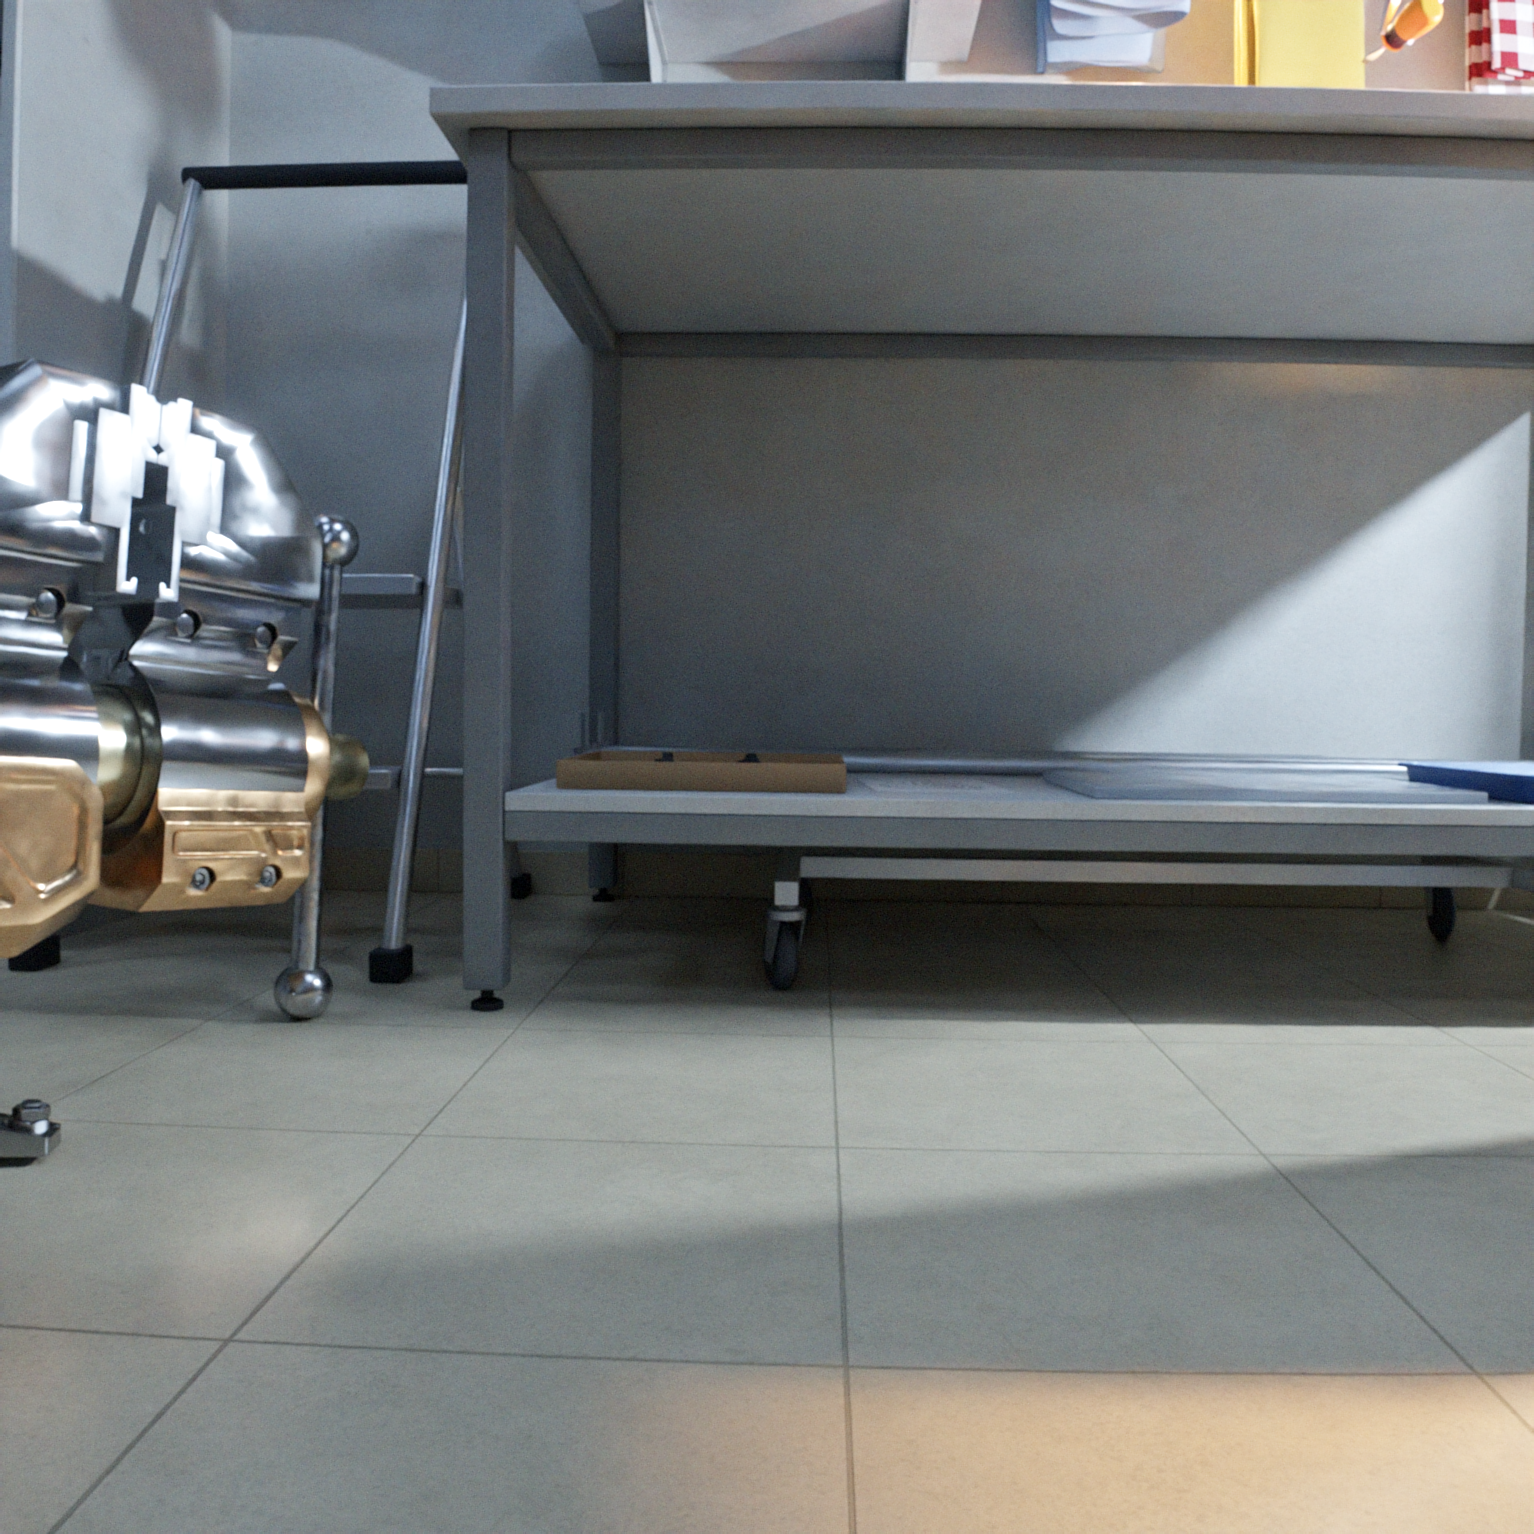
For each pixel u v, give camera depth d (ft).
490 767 4.110
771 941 4.501
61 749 3.024
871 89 3.863
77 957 4.874
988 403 6.490
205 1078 3.368
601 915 6.060
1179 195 4.474
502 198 4.018
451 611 6.646
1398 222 4.651
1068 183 4.397
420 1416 1.789
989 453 6.503
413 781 4.797
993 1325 2.087
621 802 4.116
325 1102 3.194
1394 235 4.783
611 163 4.055
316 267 6.583
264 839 3.513
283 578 3.570
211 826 3.364
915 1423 1.793
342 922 5.757
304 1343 1.986
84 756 3.076
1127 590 6.511
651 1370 1.932
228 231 6.590
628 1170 2.771
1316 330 6.049
